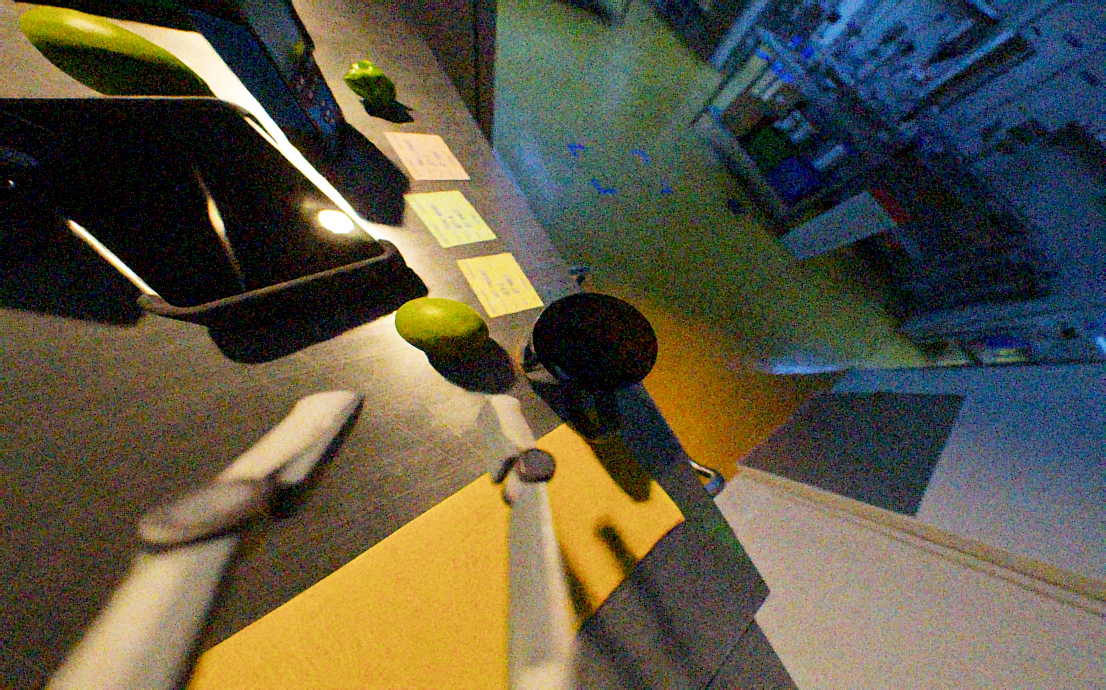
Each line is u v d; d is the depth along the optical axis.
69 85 0.191
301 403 0.064
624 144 2.078
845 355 2.096
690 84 3.132
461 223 0.266
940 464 0.904
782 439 1.363
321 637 0.139
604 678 0.176
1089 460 0.752
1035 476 0.759
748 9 3.250
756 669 0.240
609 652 0.182
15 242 0.154
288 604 0.140
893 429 1.153
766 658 0.247
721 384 1.488
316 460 0.050
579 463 0.220
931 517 0.746
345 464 0.169
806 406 1.619
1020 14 2.052
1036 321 1.977
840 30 5.331
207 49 0.239
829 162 2.877
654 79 2.791
